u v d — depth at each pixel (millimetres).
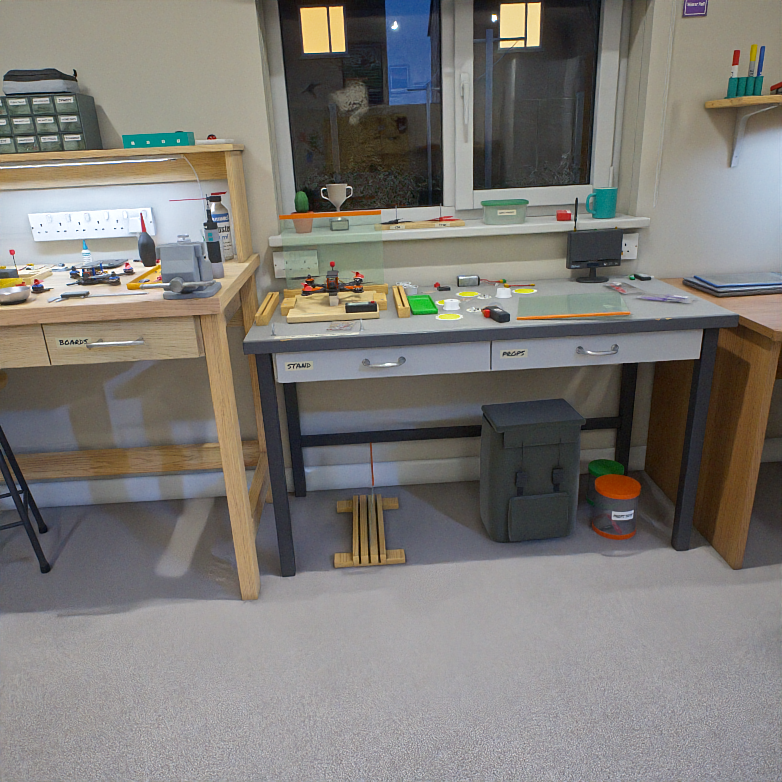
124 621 1845
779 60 2059
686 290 2098
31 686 1631
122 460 2374
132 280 1717
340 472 2483
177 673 1650
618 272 2275
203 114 2038
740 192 2197
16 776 1393
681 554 2020
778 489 2357
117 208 2124
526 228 2158
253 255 2144
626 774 1333
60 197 2104
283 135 2231
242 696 1571
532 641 1699
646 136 2121
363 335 1695
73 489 2457
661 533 2131
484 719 1476
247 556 1854
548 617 1781
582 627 1739
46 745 1464
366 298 2015
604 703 1503
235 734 1469
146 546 2196
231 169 1911
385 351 1742
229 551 2146
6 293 1542
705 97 2087
